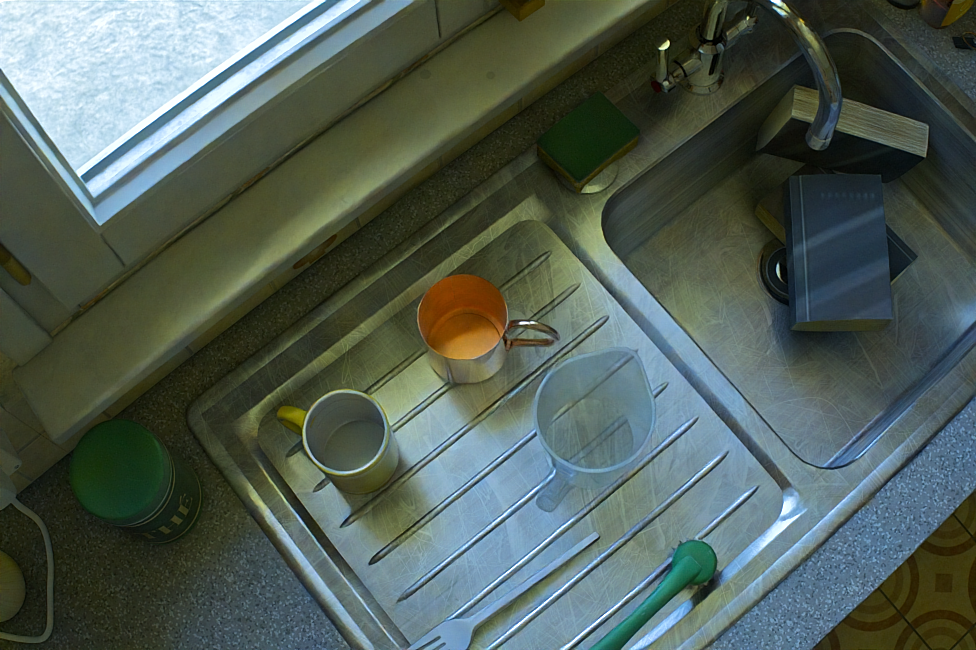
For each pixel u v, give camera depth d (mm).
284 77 896
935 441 1107
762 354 1319
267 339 1156
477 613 1054
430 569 1080
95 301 961
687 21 1275
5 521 1094
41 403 928
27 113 725
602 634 1056
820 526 1078
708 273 1354
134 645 1052
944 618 1913
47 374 937
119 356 941
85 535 1089
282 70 896
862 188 1287
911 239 1365
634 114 1231
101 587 1072
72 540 1088
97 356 942
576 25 1041
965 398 1117
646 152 1216
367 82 963
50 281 858
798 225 1289
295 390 1141
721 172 1372
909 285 1345
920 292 1342
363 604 1063
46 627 1052
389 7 916
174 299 958
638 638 1054
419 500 1102
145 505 963
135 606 1065
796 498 1089
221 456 1111
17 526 1092
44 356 943
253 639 1055
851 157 1304
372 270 1174
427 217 1197
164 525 1029
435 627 1060
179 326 950
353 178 992
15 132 700
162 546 1086
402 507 1100
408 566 1081
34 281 874
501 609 1056
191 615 1063
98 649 1051
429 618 1064
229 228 979
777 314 1335
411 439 1123
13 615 1038
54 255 836
